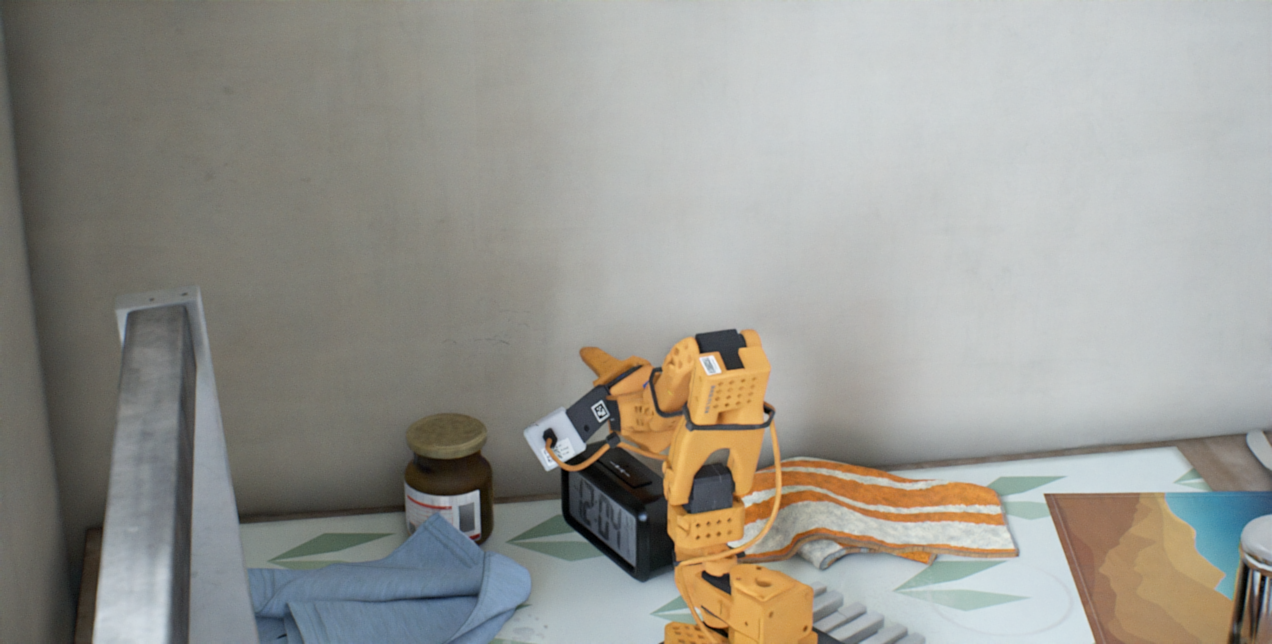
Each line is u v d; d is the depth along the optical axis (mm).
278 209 1754
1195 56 1835
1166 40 1824
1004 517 1834
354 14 1698
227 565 1173
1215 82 1848
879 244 1858
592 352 1760
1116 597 1722
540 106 1755
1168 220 1896
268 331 1796
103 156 1710
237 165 1732
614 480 1752
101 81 1685
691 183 1805
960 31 1789
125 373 1031
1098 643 1661
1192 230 1904
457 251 1795
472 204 1780
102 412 1801
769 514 1811
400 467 1869
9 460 1533
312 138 1734
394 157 1752
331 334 1807
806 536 1768
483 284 1811
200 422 1135
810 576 1760
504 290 1817
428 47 1719
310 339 1806
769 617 1520
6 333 1566
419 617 1674
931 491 1865
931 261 1873
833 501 1810
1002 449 1965
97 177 1717
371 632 1649
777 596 1531
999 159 1844
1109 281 1911
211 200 1741
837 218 1841
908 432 1940
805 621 1552
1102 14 1804
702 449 1530
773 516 1542
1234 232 1913
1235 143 1876
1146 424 1980
